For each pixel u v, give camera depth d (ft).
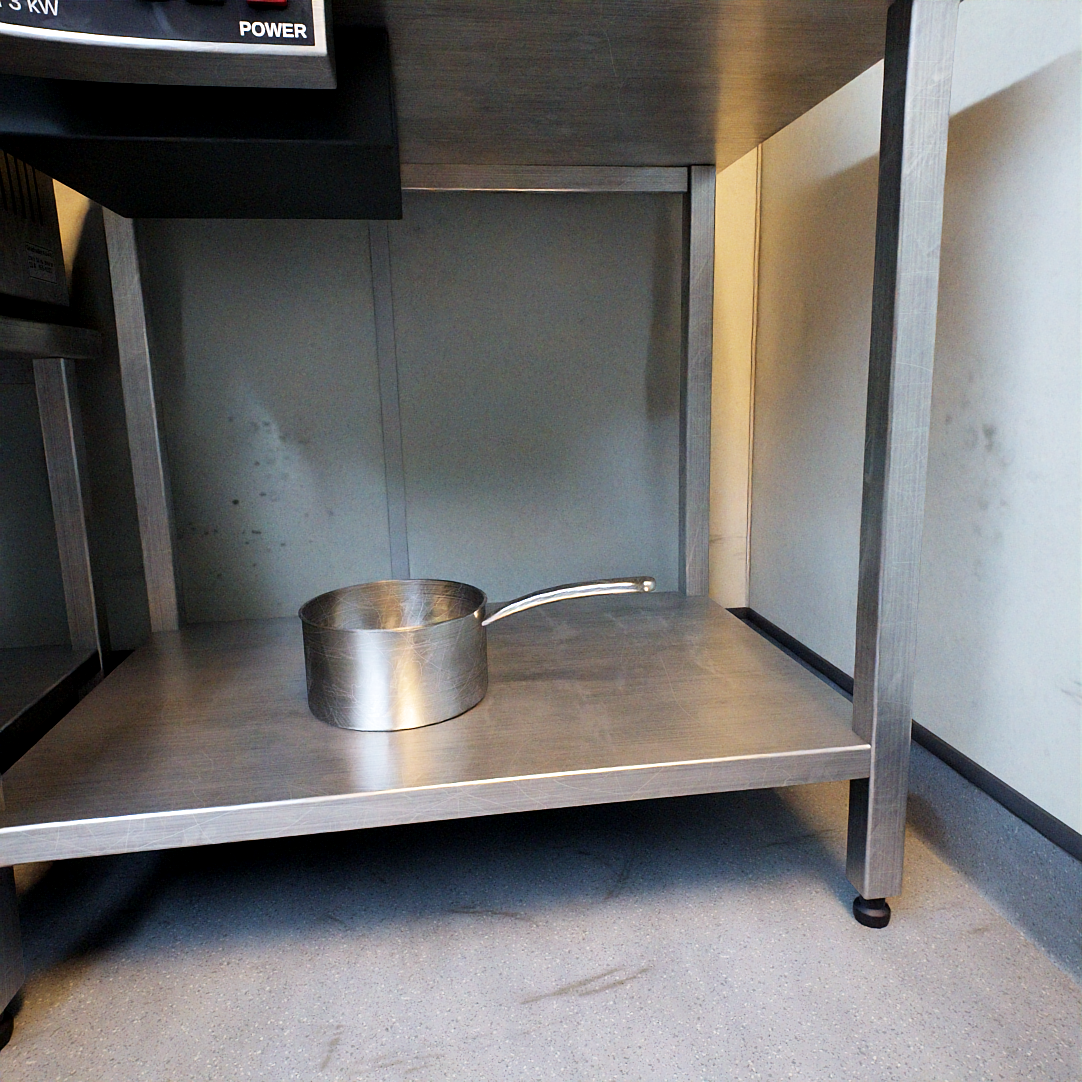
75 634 3.786
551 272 4.188
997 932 2.599
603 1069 2.115
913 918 2.668
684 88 2.817
